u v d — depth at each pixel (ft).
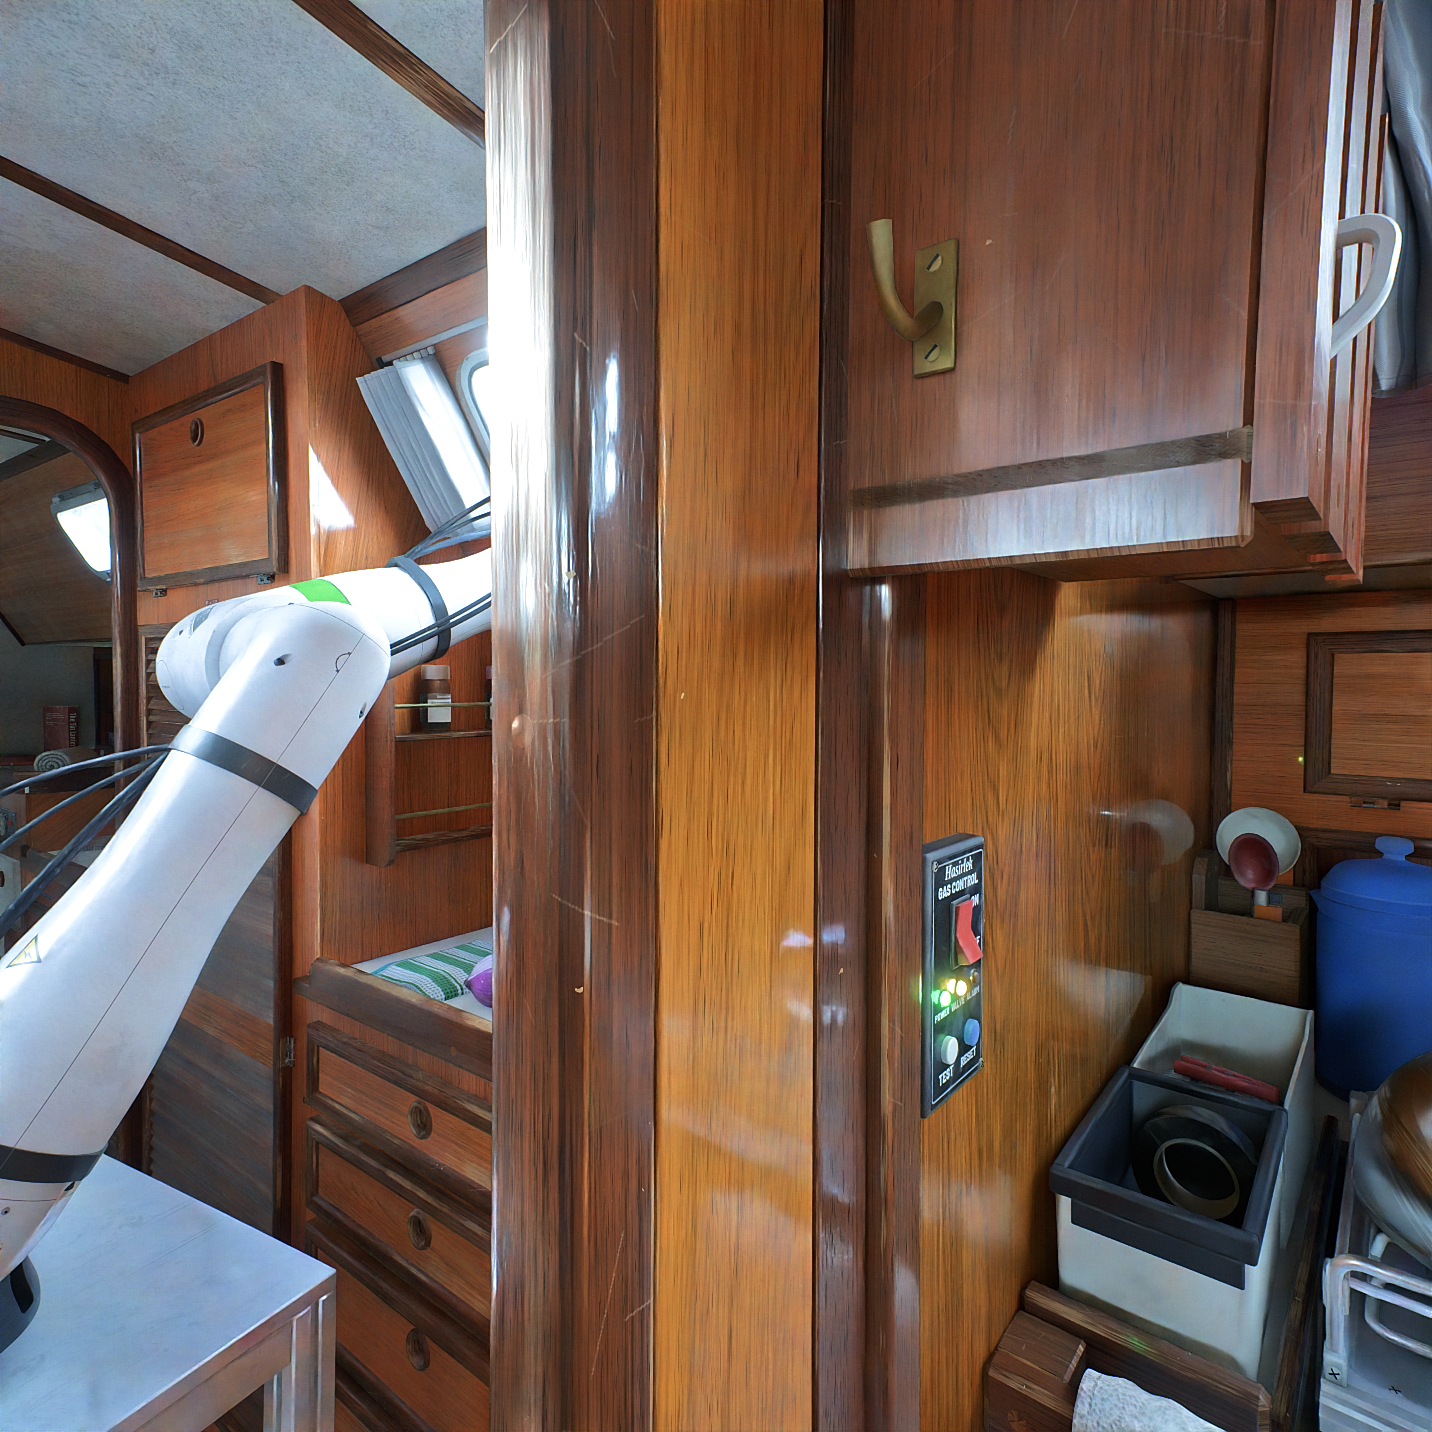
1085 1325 1.729
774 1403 1.054
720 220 0.916
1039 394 0.992
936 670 1.445
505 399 0.813
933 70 1.063
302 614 2.252
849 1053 1.192
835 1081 1.164
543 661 0.789
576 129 0.765
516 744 0.816
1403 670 3.073
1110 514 0.948
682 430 0.877
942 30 1.055
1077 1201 1.819
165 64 2.827
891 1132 1.230
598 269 0.783
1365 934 2.832
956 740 1.517
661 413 0.855
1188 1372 1.622
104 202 3.602
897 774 1.216
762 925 1.010
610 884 0.814
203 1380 2.218
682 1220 0.910
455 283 3.727
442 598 3.097
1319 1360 1.967
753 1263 1.013
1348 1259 1.609
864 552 1.134
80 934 1.916
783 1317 1.065
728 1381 0.980
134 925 1.953
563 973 0.790
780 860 1.037
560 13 0.760
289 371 4.142
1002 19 1.011
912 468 1.090
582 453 0.776
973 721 1.574
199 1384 2.222
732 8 0.923
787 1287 1.071
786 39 1.000
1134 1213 1.757
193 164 3.297
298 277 4.009
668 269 0.855
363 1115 3.682
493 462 0.828
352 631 2.271
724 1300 0.971
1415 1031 2.765
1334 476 1.068
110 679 10.831
